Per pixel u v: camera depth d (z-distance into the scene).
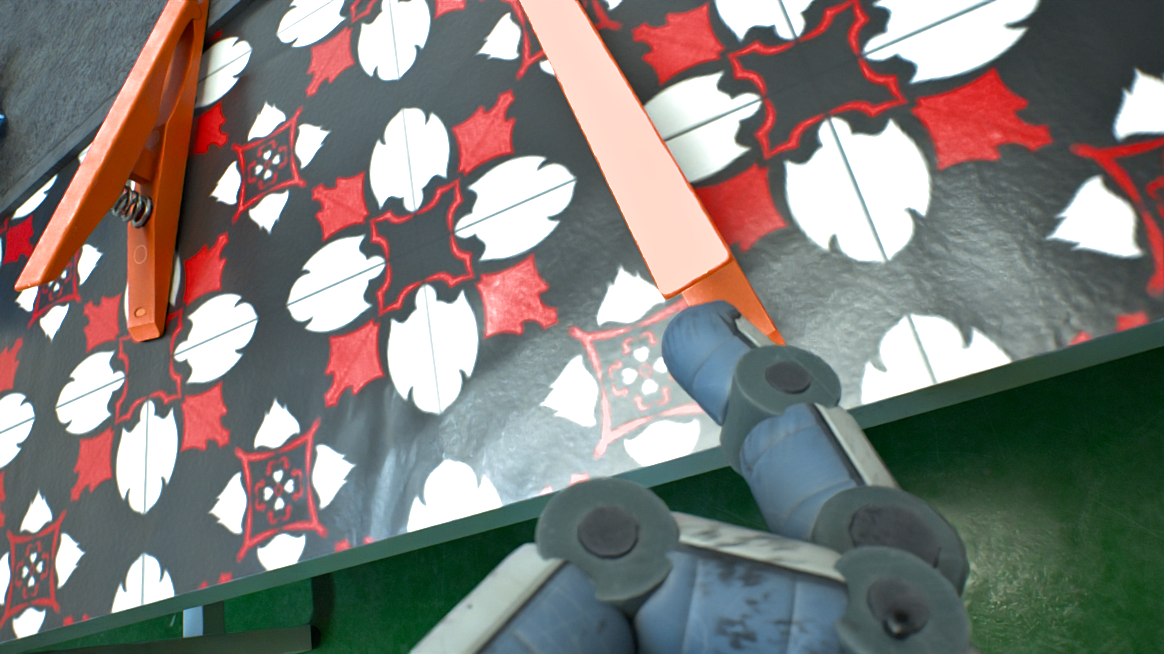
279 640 1.046
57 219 0.241
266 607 1.180
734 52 0.194
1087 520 0.754
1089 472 0.765
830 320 0.164
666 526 0.074
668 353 0.118
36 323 0.302
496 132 0.222
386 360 0.216
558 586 0.068
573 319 0.192
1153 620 0.708
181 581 0.226
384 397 0.212
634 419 0.177
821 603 0.068
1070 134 0.153
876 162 0.170
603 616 0.067
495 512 0.193
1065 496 0.768
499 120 0.223
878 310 0.160
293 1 0.287
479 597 0.068
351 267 0.232
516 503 0.187
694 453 0.171
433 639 0.065
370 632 1.084
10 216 0.337
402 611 1.071
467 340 0.205
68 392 0.279
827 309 0.165
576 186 0.204
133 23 0.329
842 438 0.095
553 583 0.068
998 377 0.158
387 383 0.213
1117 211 0.146
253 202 0.262
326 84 0.263
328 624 1.120
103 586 0.241
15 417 0.290
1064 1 0.161
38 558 0.260
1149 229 0.142
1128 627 0.715
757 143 0.184
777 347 0.109
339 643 1.102
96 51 0.337
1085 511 0.757
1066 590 0.745
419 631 1.050
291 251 0.246
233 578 0.218
